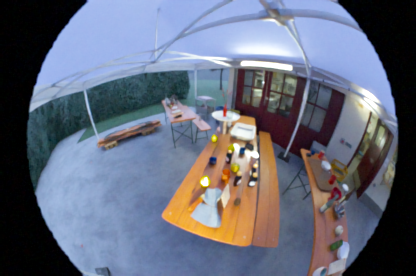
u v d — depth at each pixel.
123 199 1.246
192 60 3.293
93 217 0.762
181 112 2.344
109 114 4.551
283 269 0.488
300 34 0.678
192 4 0.720
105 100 4.094
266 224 0.758
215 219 0.556
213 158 1.065
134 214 1.098
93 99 3.420
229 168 0.997
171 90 6.592
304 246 0.657
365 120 0.628
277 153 2.434
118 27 0.658
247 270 0.603
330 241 0.238
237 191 0.785
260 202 0.969
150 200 1.350
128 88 4.673
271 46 1.294
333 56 0.577
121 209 1.095
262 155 1.634
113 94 4.123
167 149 2.448
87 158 1.795
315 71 1.189
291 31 0.288
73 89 0.948
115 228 0.812
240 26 1.046
